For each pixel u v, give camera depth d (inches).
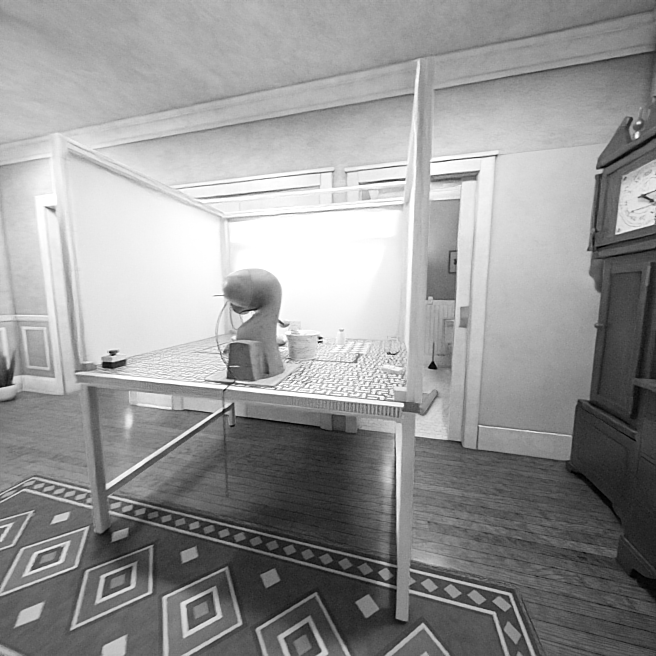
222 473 68.18
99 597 40.19
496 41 63.86
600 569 44.56
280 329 85.38
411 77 71.75
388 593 40.77
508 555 46.93
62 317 118.17
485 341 75.72
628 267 54.25
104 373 45.22
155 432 88.18
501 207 71.34
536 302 71.65
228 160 89.20
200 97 82.25
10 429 90.02
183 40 63.69
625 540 44.28
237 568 44.45
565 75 65.14
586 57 63.40
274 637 35.55
